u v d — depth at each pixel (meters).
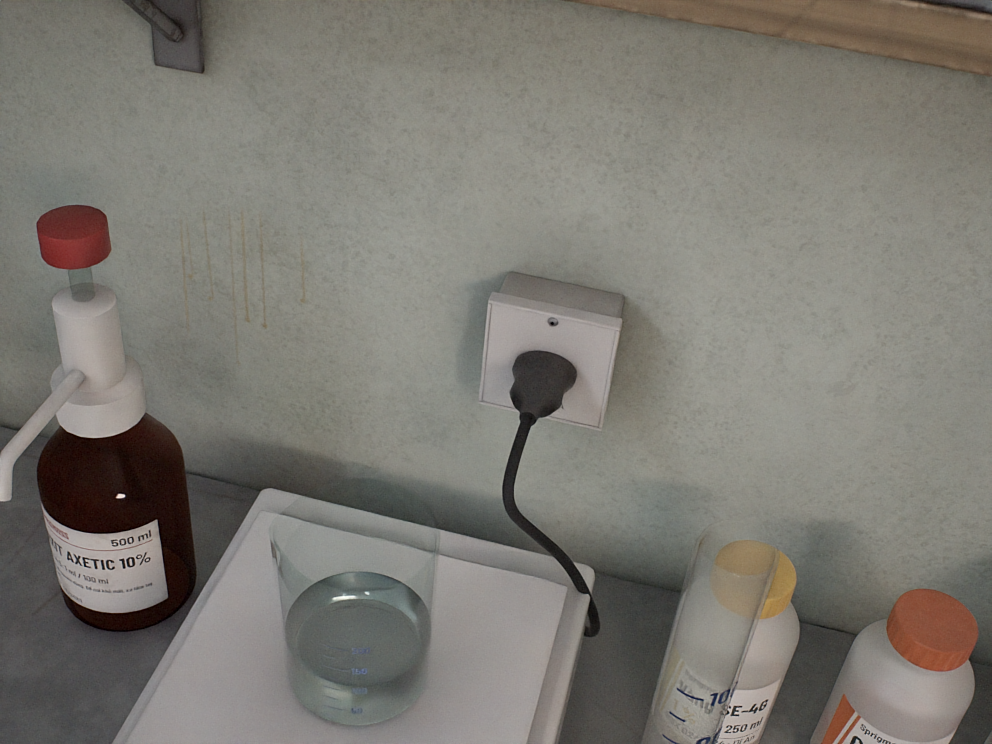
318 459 0.775
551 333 0.623
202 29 0.608
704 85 0.559
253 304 0.710
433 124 0.608
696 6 0.334
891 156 0.556
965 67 0.325
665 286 0.631
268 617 0.588
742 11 0.332
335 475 0.780
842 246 0.591
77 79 0.646
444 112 0.602
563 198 0.614
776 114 0.559
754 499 0.703
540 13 0.558
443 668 0.572
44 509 0.649
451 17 0.571
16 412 0.824
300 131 0.630
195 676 0.556
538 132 0.596
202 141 0.649
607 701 0.685
